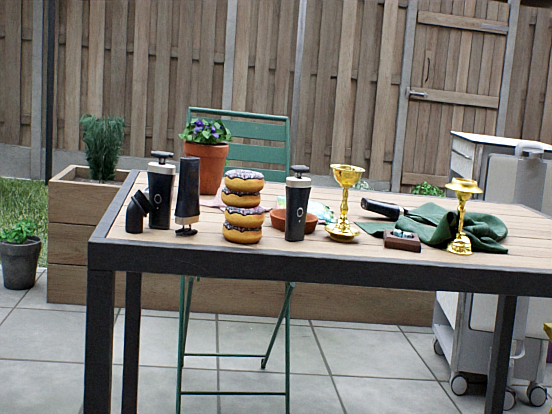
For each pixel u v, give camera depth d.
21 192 5.089
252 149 2.372
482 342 2.531
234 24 5.740
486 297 2.403
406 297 3.234
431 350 2.988
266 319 3.125
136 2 5.621
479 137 2.648
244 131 2.380
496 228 1.543
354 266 1.215
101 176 3.143
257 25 5.819
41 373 2.355
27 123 5.670
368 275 1.222
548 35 6.190
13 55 5.555
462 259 1.308
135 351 1.943
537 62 6.182
